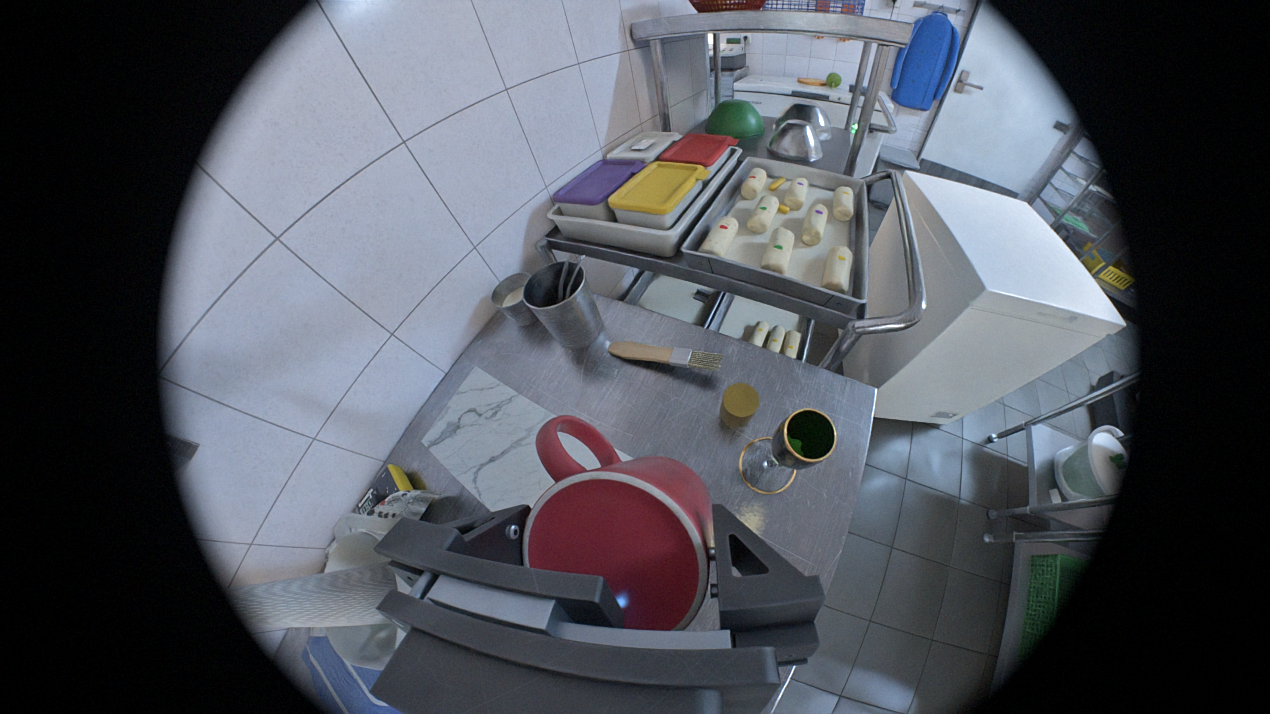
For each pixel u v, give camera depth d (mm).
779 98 1555
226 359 165
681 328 437
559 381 416
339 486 314
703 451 335
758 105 1665
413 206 319
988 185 1461
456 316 452
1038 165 1103
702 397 373
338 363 290
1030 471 638
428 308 398
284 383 229
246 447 191
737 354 399
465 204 389
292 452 246
